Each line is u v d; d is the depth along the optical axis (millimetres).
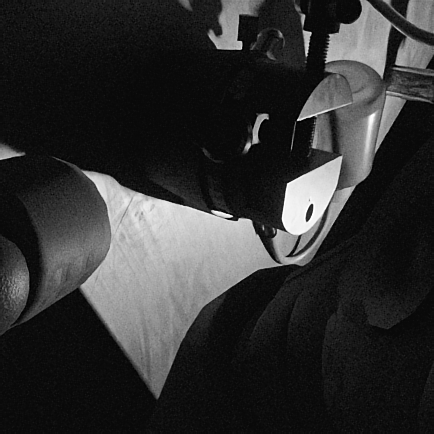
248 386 55
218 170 257
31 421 1611
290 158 269
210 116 237
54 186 84
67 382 1698
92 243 88
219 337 69
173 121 265
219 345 69
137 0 266
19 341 1475
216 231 400
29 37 221
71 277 85
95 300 307
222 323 70
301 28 418
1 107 220
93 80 257
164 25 287
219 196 268
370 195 3994
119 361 365
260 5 360
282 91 246
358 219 3915
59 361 1637
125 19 263
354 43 517
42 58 230
